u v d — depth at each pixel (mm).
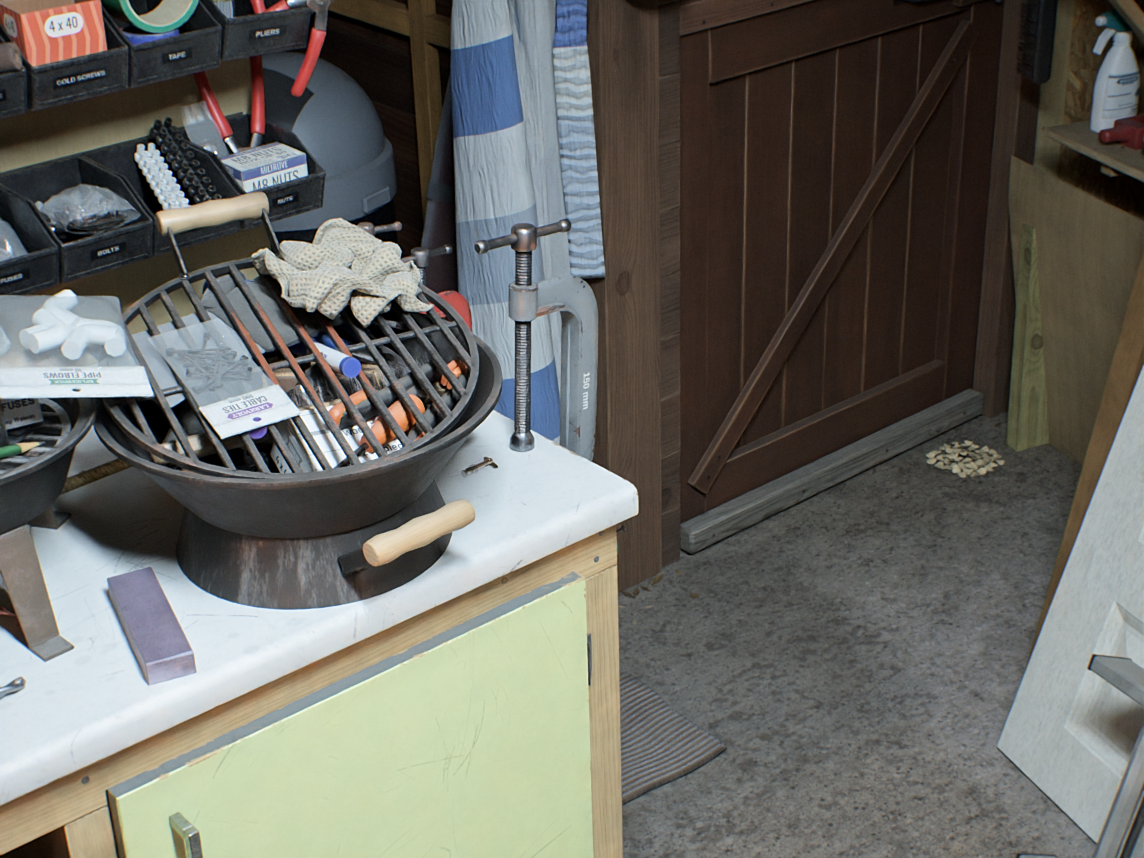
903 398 3828
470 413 1631
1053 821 2788
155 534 1705
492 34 2788
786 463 3646
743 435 3570
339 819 1659
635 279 3135
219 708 1548
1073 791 2776
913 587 3380
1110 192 3678
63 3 1789
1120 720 2704
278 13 1855
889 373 3811
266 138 2032
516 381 1804
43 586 1541
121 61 1768
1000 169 3723
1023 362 3733
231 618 1575
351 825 1672
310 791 1624
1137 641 2691
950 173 3704
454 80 2872
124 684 1492
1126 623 2715
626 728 3016
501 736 1764
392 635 1650
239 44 1850
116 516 1737
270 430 1530
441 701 1693
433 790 1728
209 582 1609
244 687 1525
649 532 3390
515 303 1758
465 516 1566
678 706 3076
